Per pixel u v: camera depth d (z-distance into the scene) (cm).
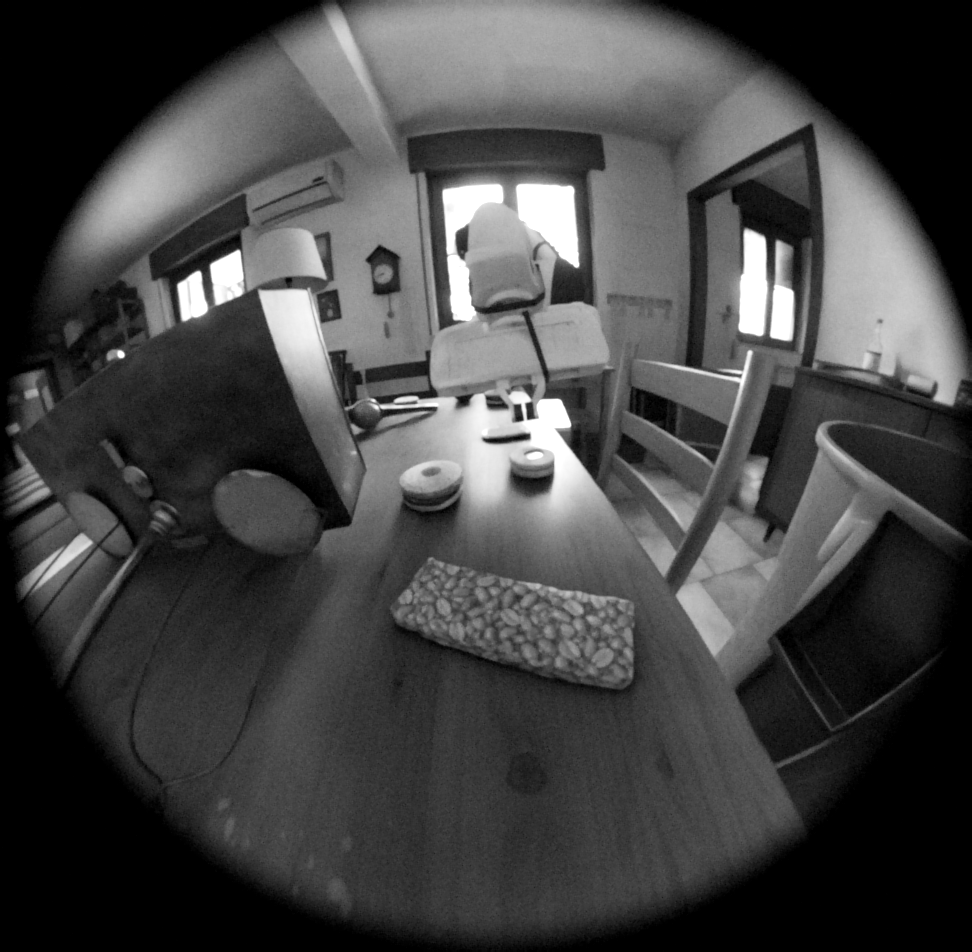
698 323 173.2
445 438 40.1
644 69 59.2
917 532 8.5
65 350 115.5
